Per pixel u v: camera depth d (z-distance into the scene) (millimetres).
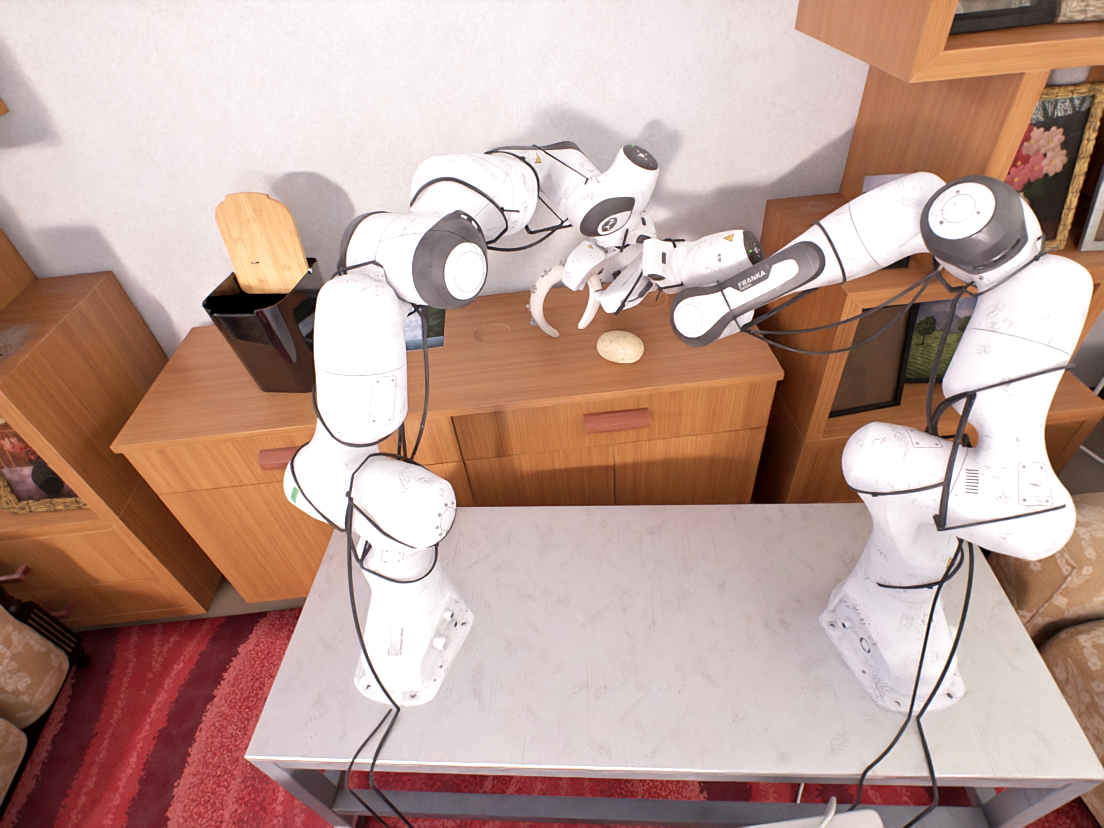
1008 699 856
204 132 1203
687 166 1335
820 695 880
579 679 925
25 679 1262
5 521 1321
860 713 857
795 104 1264
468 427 1208
